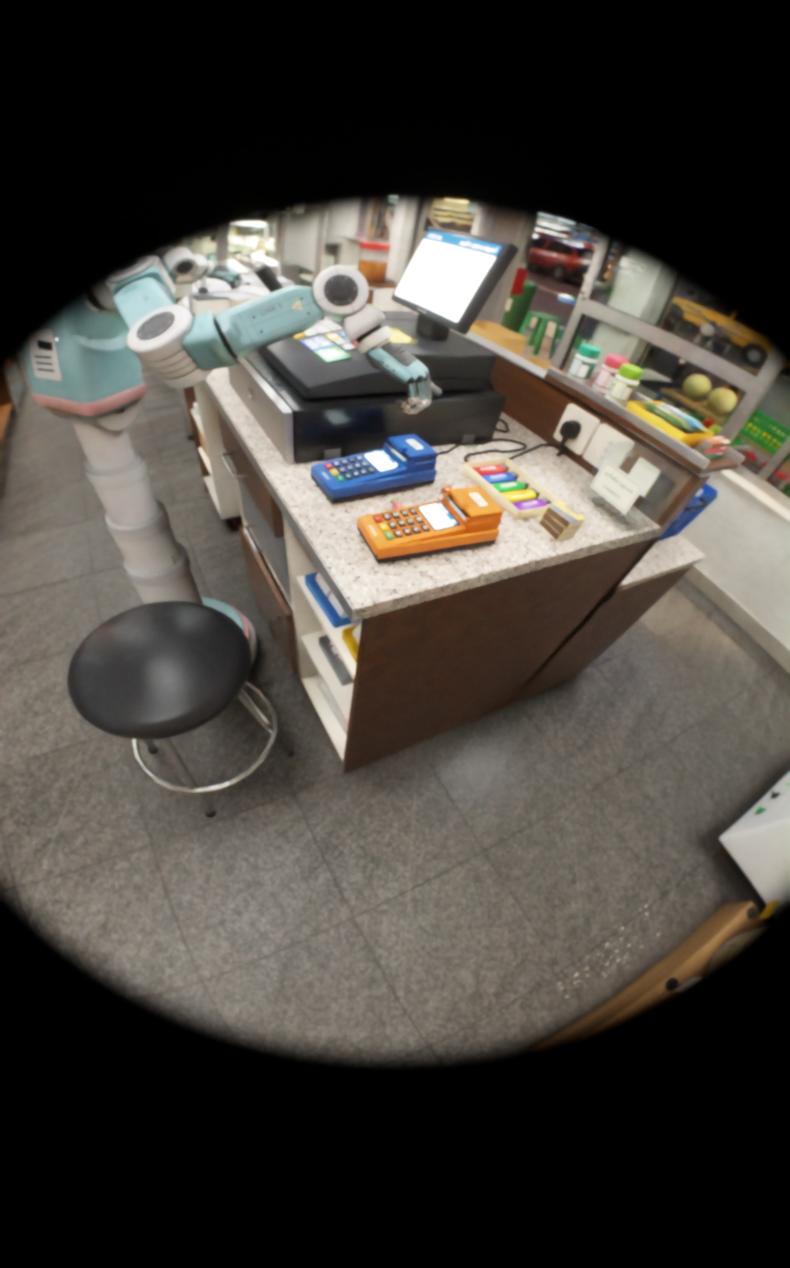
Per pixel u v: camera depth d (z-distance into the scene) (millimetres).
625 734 1480
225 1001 857
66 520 1801
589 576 801
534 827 1236
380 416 718
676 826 1280
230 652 786
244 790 1197
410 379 466
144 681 723
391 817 1206
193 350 428
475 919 1057
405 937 1011
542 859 1177
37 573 1589
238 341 424
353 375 661
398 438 703
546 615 877
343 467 677
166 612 823
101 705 684
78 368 562
